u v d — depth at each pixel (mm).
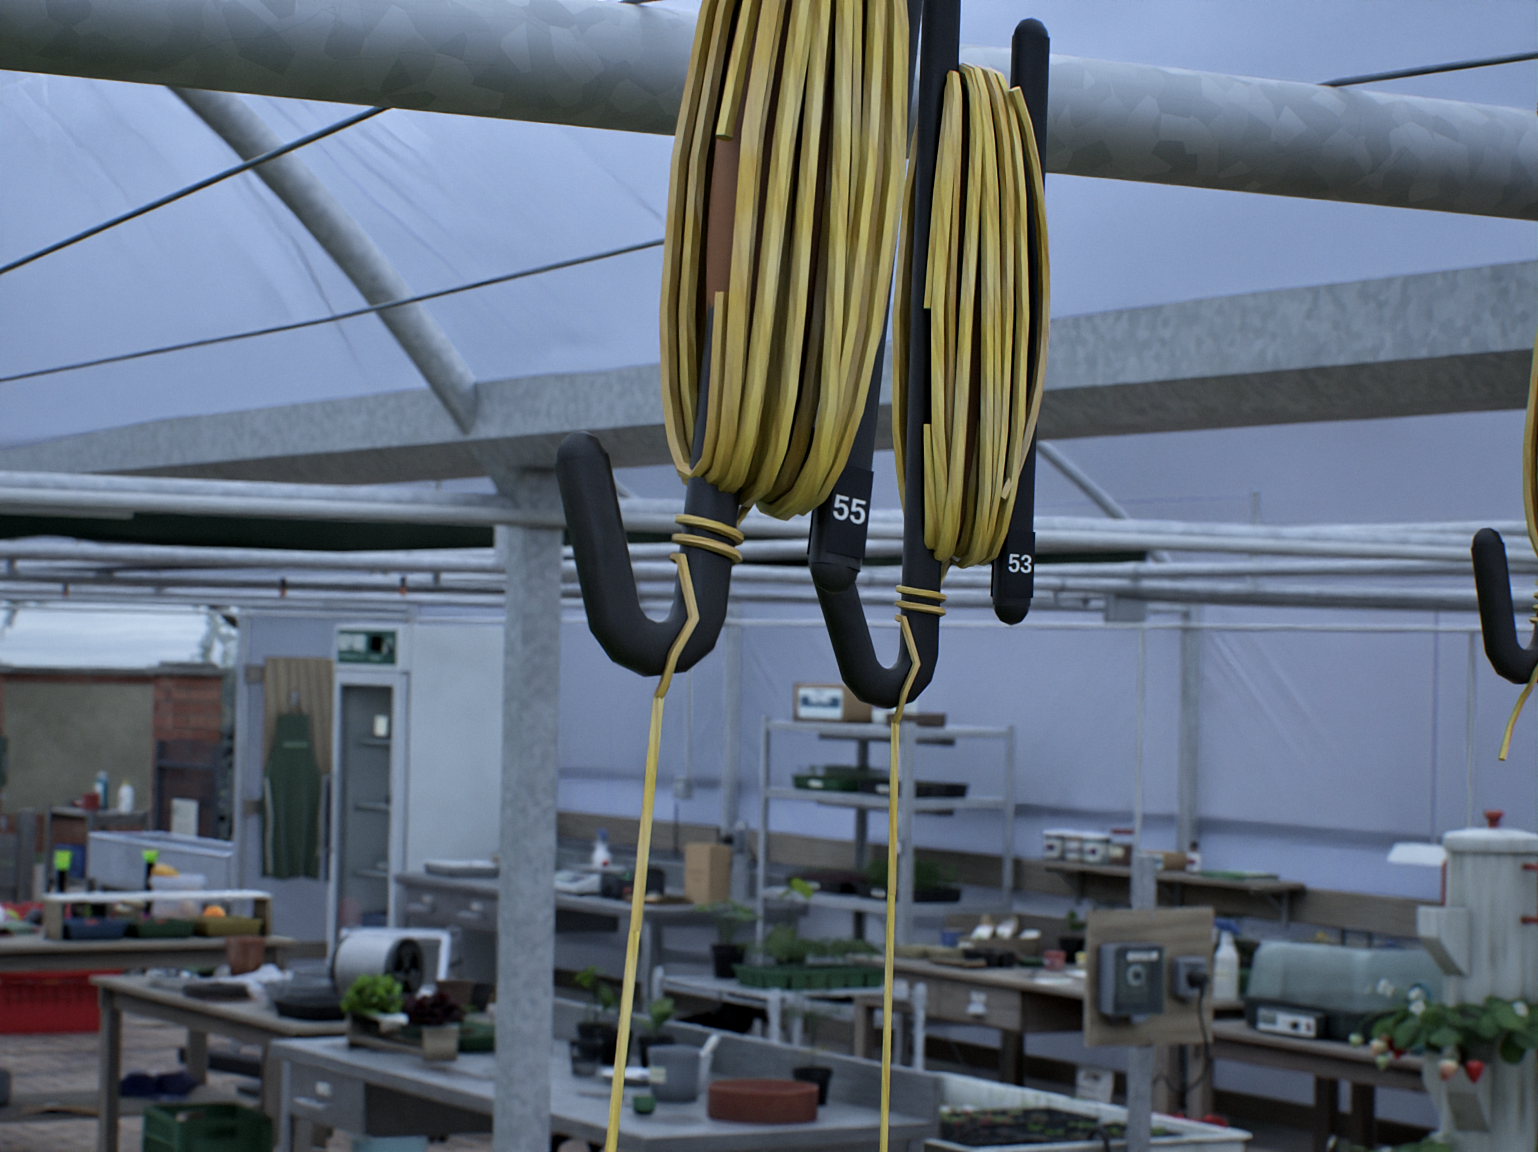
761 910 13568
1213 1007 11091
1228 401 3116
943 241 891
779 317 658
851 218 661
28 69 934
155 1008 11347
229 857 18853
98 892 20460
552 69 990
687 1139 7829
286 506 4153
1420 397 2919
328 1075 9237
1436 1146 6419
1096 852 12408
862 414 663
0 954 12605
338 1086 9183
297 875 17015
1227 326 3082
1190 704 12224
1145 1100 8381
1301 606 8730
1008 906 12963
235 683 24580
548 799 4335
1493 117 1157
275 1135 13087
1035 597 12269
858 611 887
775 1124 8029
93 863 20491
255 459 4854
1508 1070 6429
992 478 897
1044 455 11959
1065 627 12800
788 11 669
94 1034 17622
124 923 12879
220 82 954
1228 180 1113
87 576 10351
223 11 942
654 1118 8088
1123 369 3206
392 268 4250
